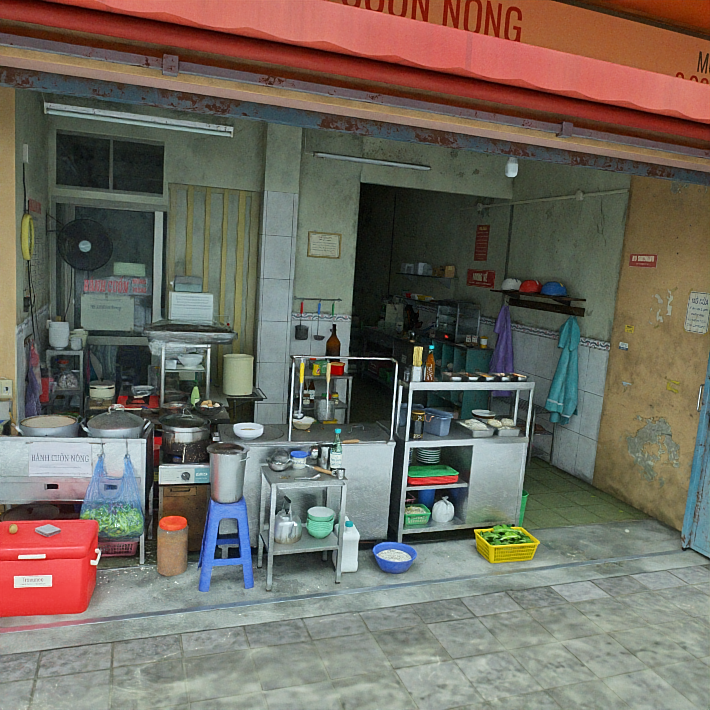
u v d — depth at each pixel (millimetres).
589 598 3599
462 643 3080
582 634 3229
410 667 2875
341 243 6271
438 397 7976
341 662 2874
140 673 2698
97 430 3526
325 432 3960
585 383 5688
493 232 7172
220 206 5857
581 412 5728
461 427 4209
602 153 3490
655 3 3191
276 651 2923
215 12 1888
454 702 2652
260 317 5949
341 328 6415
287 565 3749
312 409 5894
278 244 5894
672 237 4782
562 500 5156
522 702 2679
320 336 6354
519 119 3108
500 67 2215
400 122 3087
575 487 5495
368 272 10941
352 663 2872
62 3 2335
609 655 3060
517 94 3011
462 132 3215
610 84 2379
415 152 6374
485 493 4145
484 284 7317
